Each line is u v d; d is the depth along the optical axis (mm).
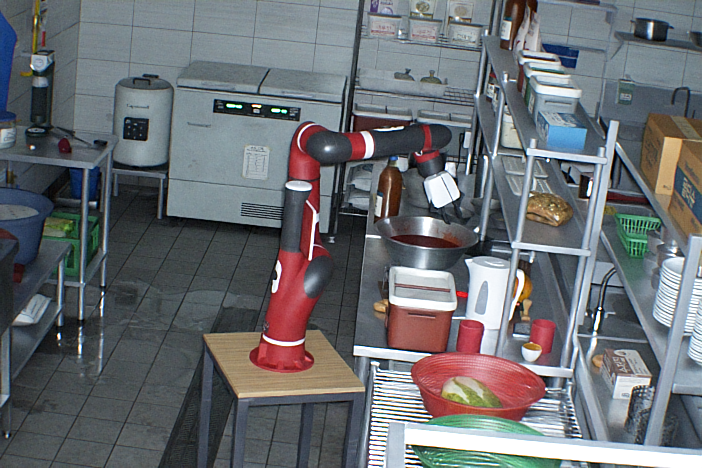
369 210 5466
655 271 3543
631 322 4434
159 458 4843
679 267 3308
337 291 6847
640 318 3385
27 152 5798
